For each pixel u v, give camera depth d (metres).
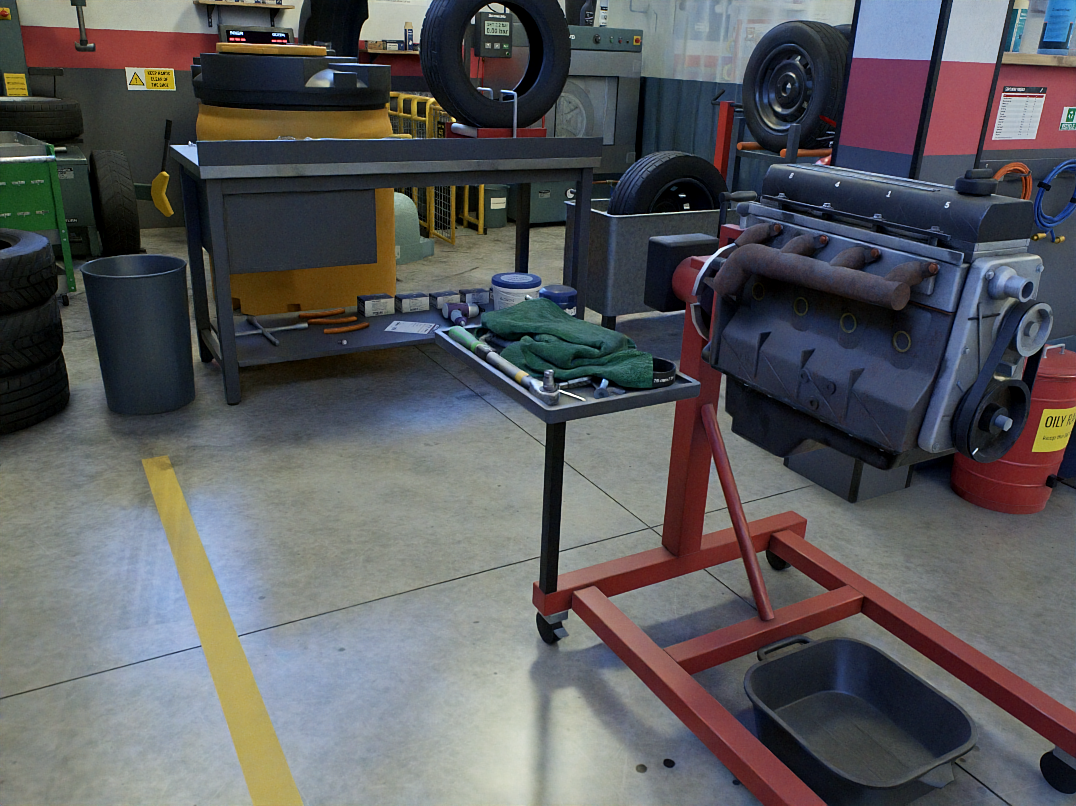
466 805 1.619
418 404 3.416
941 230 1.349
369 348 3.525
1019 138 2.702
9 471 2.767
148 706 1.825
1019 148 2.720
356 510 2.623
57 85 5.733
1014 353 1.402
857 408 1.456
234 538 2.450
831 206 1.528
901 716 1.845
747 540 1.953
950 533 2.636
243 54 3.993
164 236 6.072
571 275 4.277
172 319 3.156
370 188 3.317
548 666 1.994
